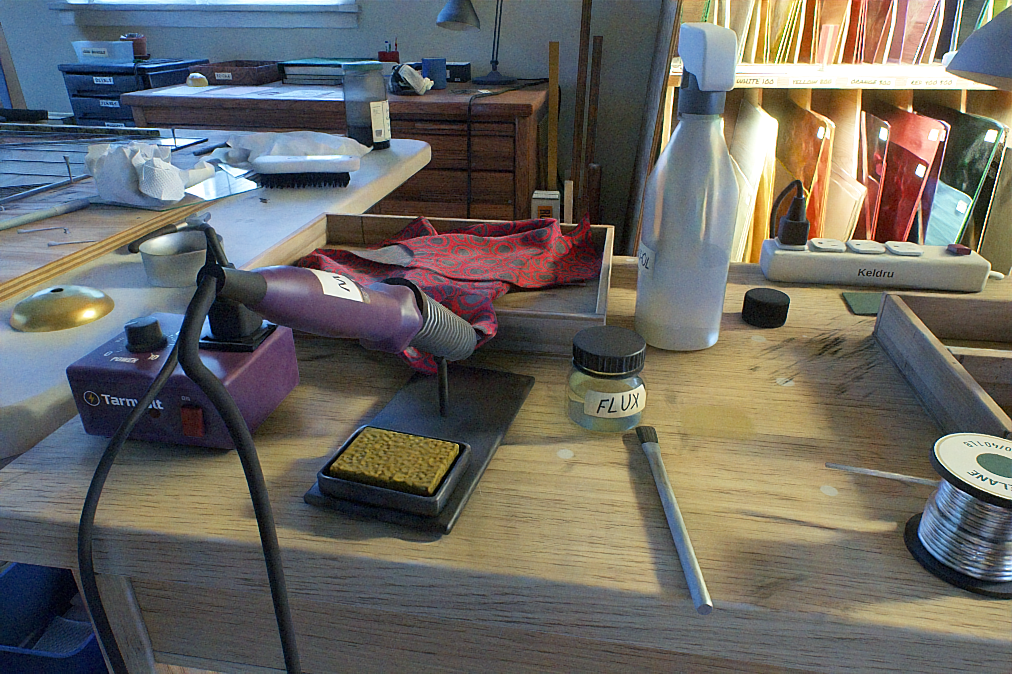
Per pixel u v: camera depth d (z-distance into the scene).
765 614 0.322
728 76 0.466
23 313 0.645
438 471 0.376
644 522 0.375
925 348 0.482
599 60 2.288
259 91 2.265
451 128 2.057
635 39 2.516
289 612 0.299
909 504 0.388
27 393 0.541
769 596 0.328
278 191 1.128
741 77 1.910
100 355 0.437
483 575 0.343
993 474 0.323
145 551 0.377
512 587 0.343
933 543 0.345
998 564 0.326
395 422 0.449
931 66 2.091
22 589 1.204
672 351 0.560
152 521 0.377
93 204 0.981
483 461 0.410
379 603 0.364
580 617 0.344
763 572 0.342
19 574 1.198
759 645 0.331
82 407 0.433
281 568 0.287
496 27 2.462
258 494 0.266
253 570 0.369
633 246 1.716
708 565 0.346
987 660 0.312
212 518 0.379
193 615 0.448
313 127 2.149
